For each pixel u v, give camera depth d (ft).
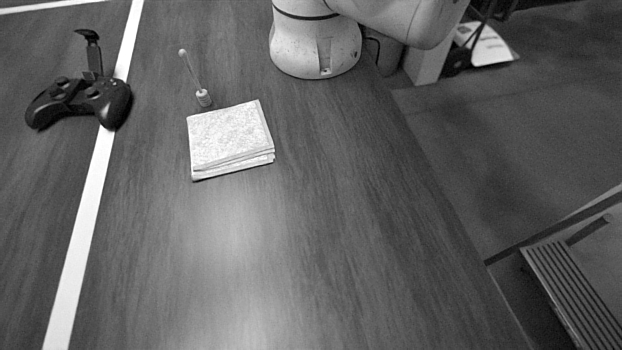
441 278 1.155
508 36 6.844
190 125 1.613
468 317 1.075
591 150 4.912
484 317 1.074
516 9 7.524
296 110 1.702
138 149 1.556
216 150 1.510
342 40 1.747
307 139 1.575
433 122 5.337
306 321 1.077
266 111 1.702
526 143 5.021
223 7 2.396
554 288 2.287
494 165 4.773
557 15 7.326
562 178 4.609
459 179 4.632
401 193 1.376
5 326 1.085
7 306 1.124
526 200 4.400
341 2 1.321
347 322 1.073
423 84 5.935
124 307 1.115
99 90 1.660
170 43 2.115
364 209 1.332
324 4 1.458
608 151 4.894
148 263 1.209
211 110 1.715
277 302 1.115
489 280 1.147
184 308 1.109
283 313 1.093
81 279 1.176
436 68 5.661
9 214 1.349
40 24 2.295
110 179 1.450
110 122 1.586
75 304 1.123
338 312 1.092
